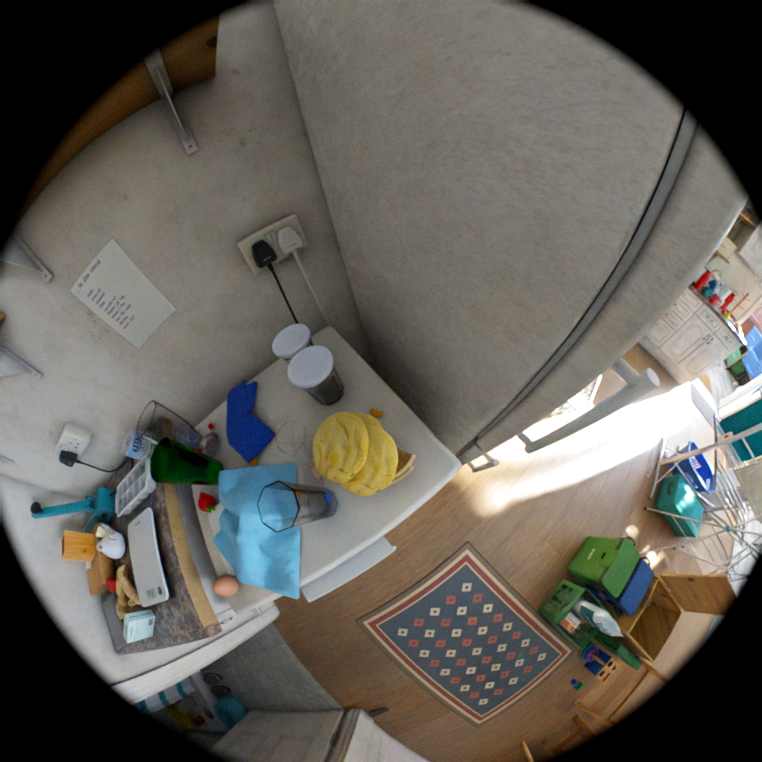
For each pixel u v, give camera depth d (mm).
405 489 306
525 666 339
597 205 62
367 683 416
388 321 474
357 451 223
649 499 606
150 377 320
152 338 283
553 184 76
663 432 793
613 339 107
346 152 184
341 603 723
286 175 264
